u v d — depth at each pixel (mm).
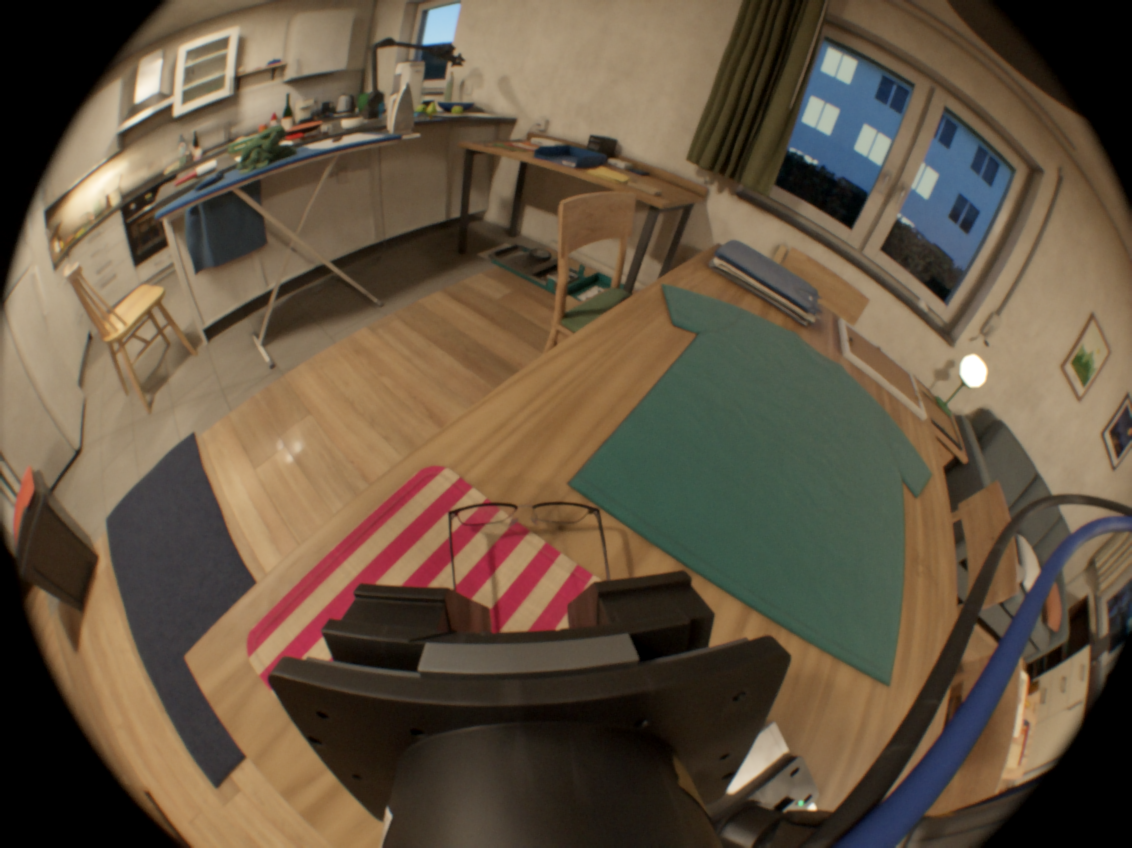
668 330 657
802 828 89
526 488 386
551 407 470
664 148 1673
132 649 325
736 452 482
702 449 472
